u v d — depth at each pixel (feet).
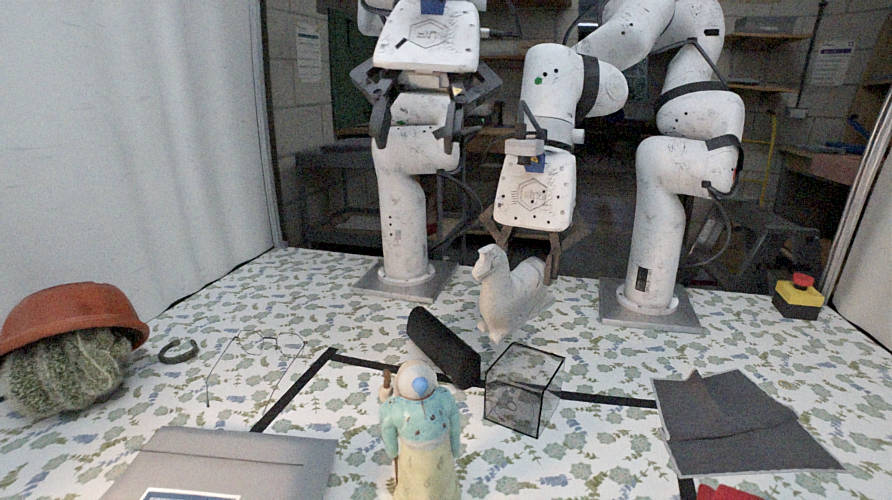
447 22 1.249
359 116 8.031
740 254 8.746
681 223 2.224
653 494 1.278
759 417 1.530
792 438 1.432
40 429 1.514
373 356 2.134
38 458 1.383
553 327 2.374
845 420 1.507
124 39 2.052
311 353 2.148
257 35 2.987
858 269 2.203
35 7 1.676
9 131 1.643
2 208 1.636
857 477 1.270
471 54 1.210
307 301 2.704
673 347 2.117
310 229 6.593
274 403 1.763
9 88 1.632
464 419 1.700
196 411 1.669
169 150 2.482
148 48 2.203
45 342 1.503
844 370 1.806
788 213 9.287
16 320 1.481
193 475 1.156
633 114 27.436
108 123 2.025
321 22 6.432
